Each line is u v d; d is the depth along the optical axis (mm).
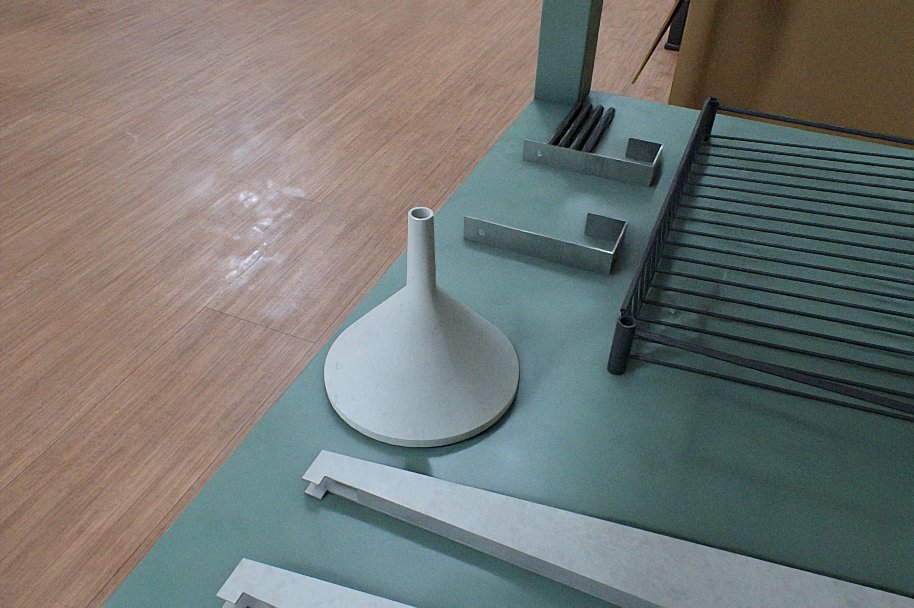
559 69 747
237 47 1503
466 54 1507
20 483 674
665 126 733
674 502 389
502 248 564
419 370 407
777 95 894
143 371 787
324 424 424
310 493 386
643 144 668
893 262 562
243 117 1259
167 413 743
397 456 407
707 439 423
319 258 952
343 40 1549
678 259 541
